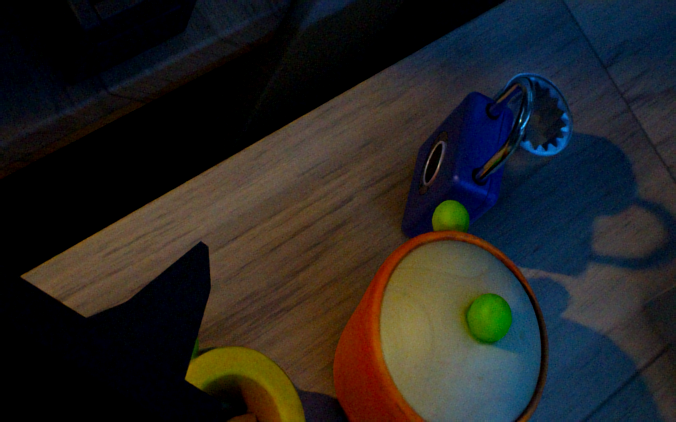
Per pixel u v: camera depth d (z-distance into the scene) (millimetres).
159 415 83
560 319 479
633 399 478
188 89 643
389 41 1090
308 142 463
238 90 661
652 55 551
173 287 140
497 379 364
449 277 370
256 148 453
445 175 425
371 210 463
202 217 435
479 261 380
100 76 505
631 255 504
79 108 498
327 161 463
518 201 492
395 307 369
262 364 385
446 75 501
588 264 494
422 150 471
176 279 143
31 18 503
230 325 424
